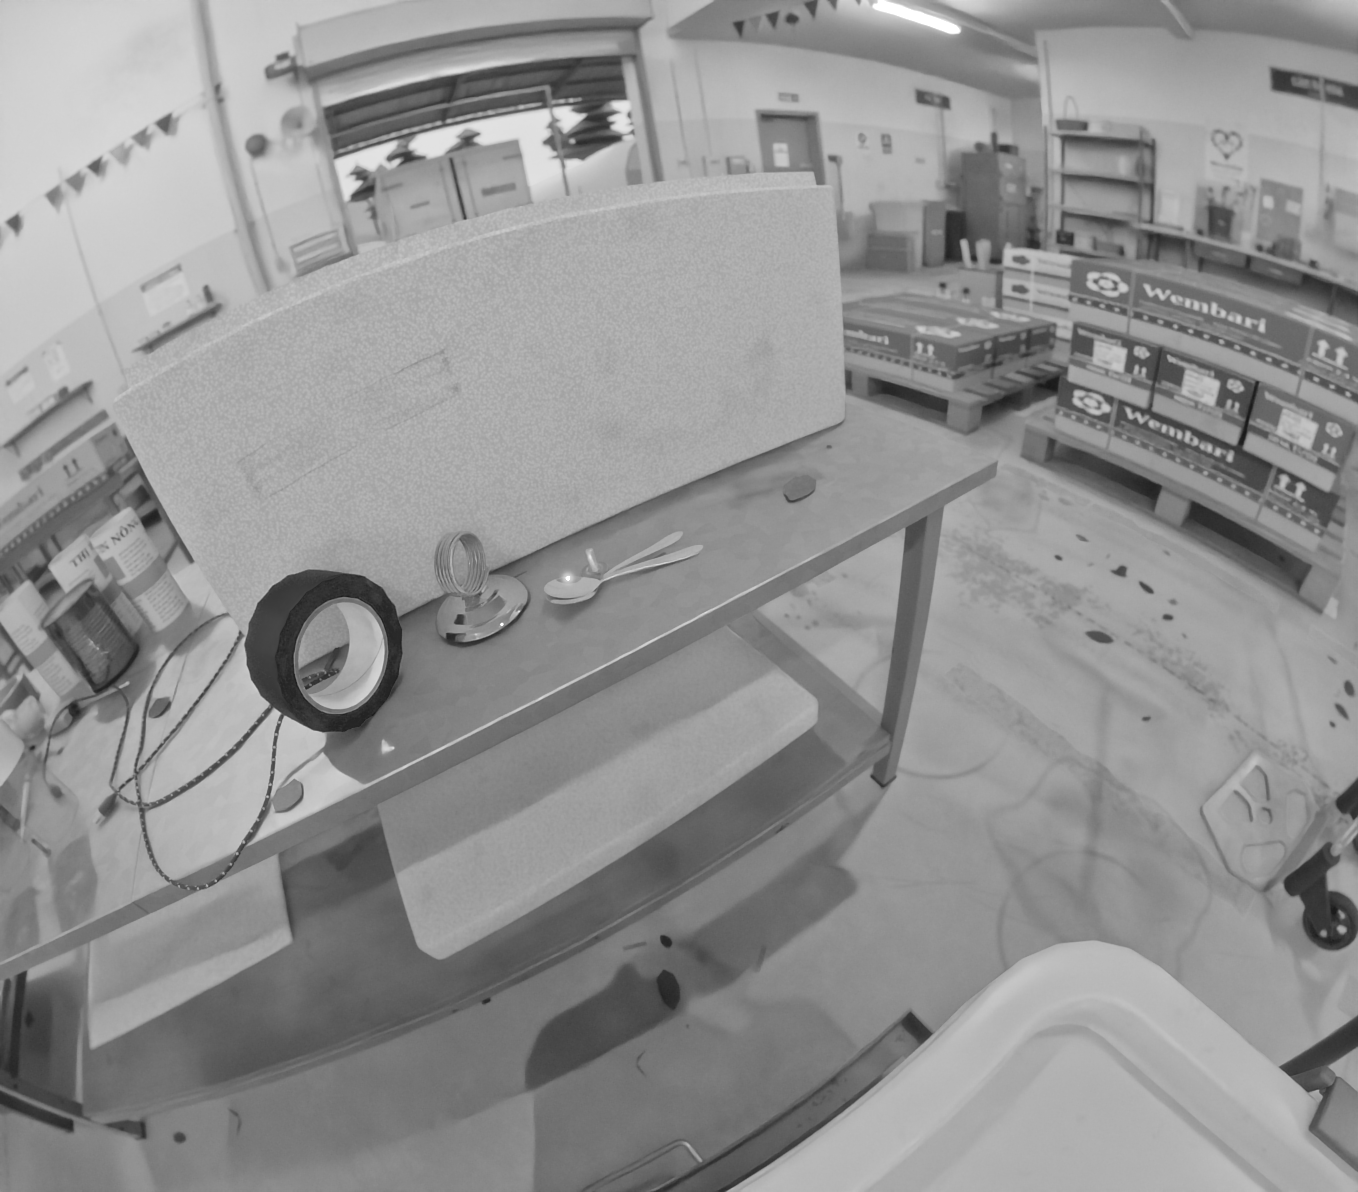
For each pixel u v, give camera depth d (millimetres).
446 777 823
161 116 2045
